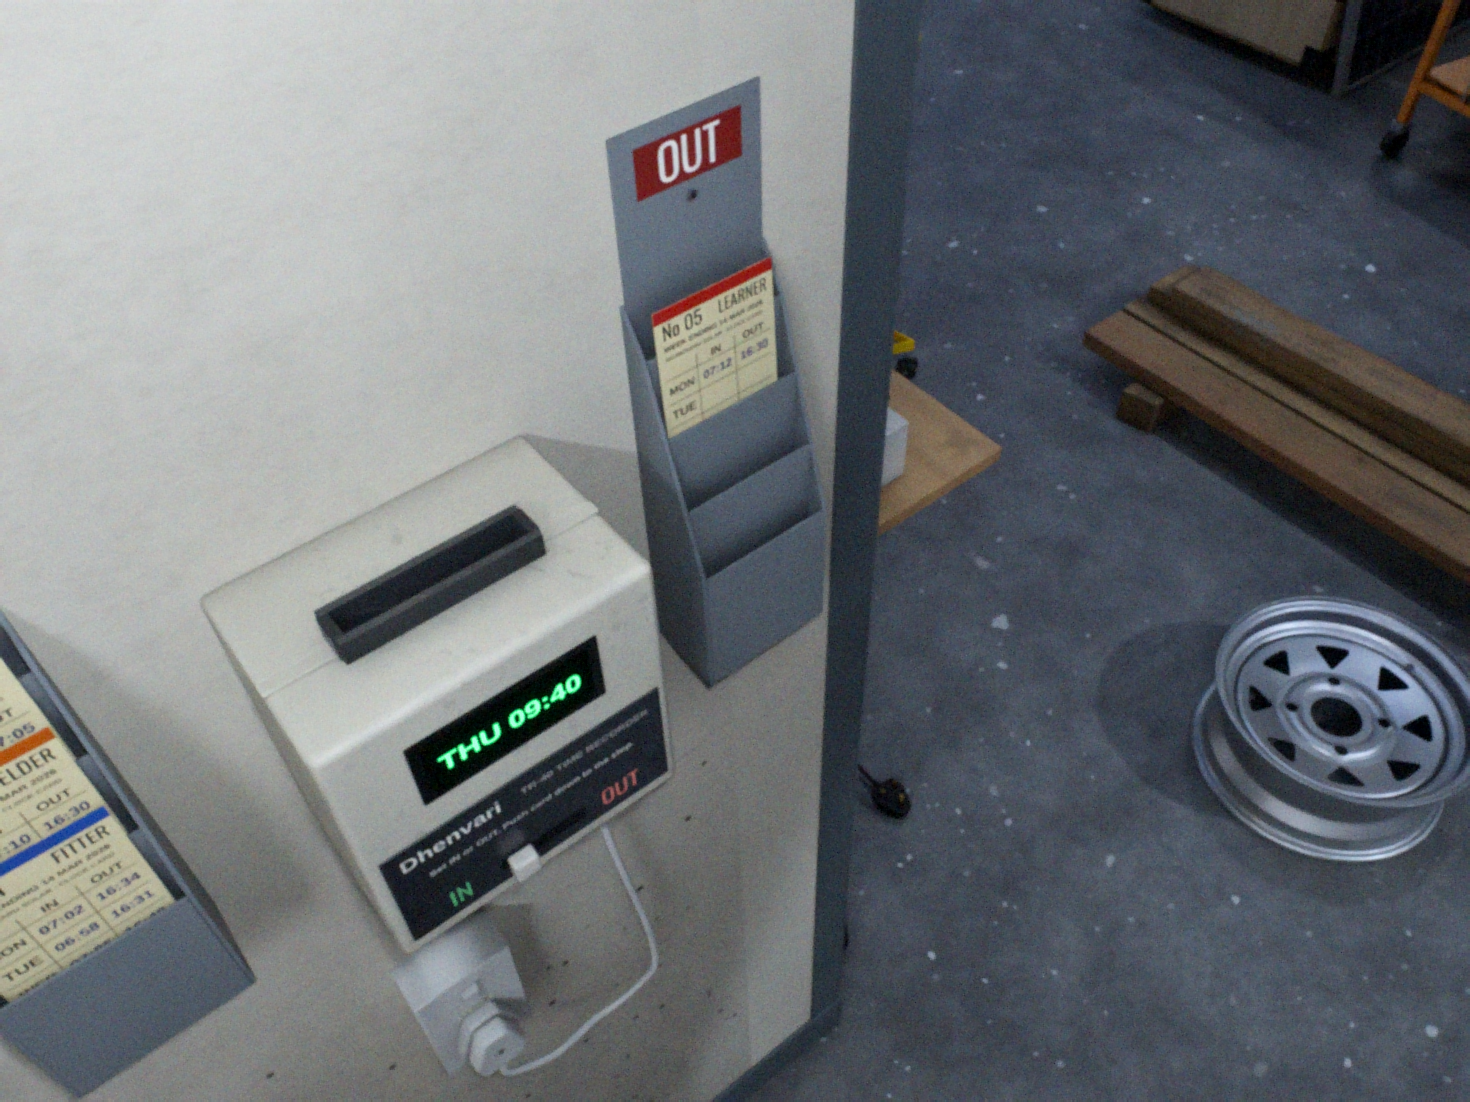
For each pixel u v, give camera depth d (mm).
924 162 3288
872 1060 1740
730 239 716
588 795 720
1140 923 1862
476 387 663
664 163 651
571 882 1049
